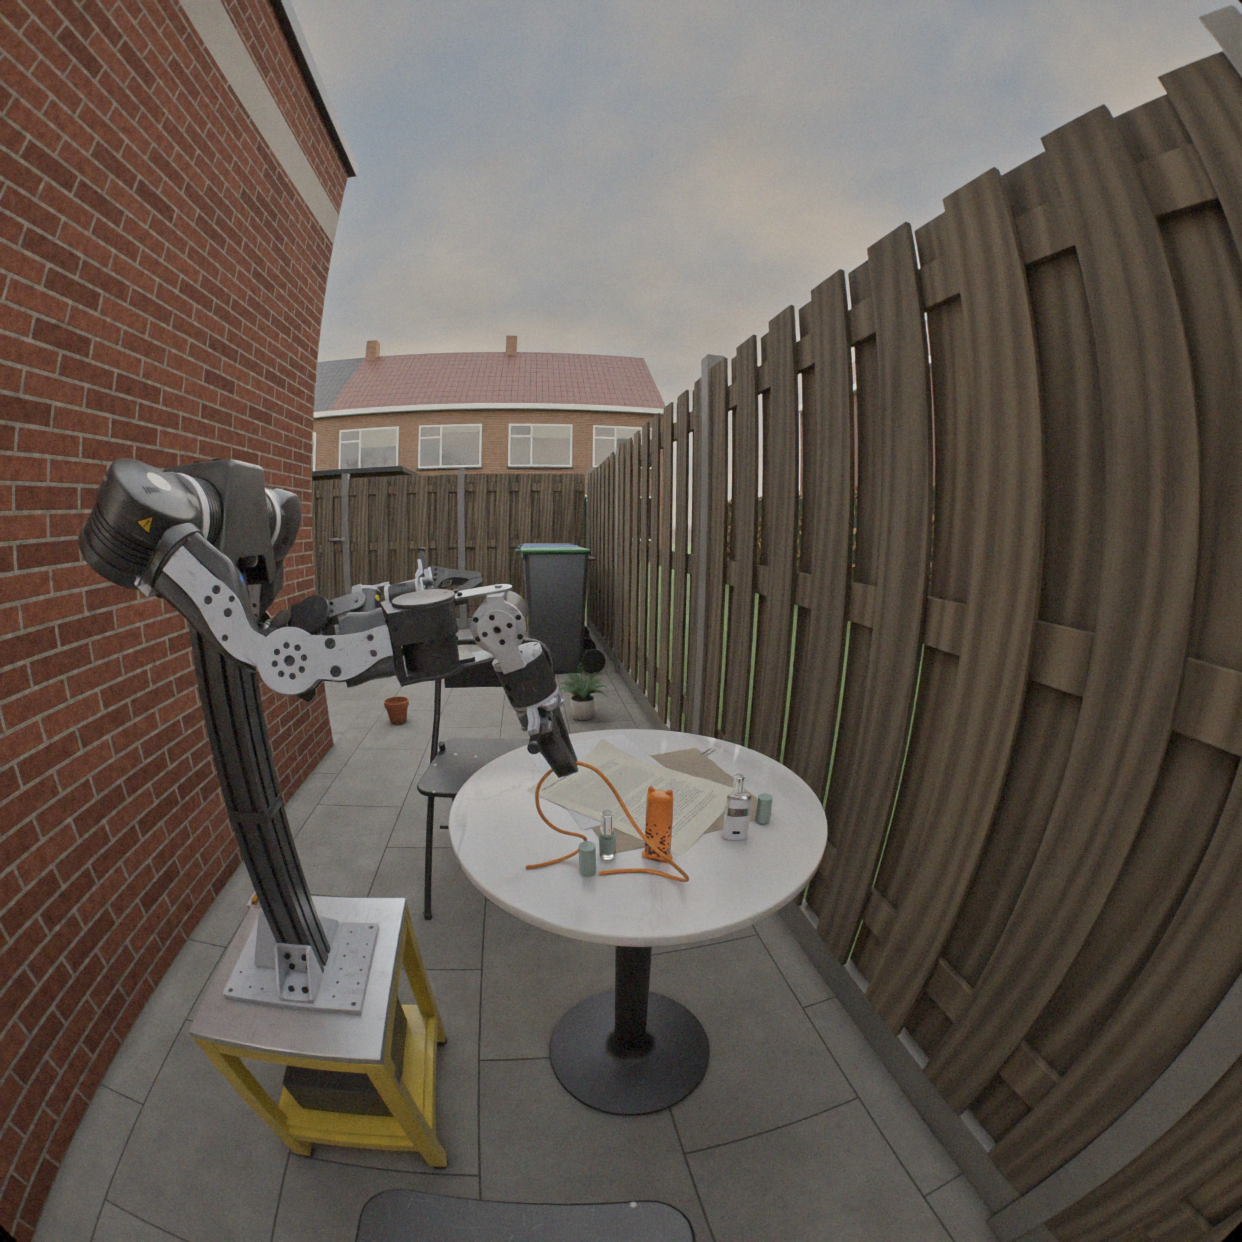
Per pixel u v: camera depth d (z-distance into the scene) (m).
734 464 1.732
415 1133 0.492
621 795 0.770
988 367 0.604
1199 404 0.290
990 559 0.655
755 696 1.617
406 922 0.773
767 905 0.509
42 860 0.499
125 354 0.787
